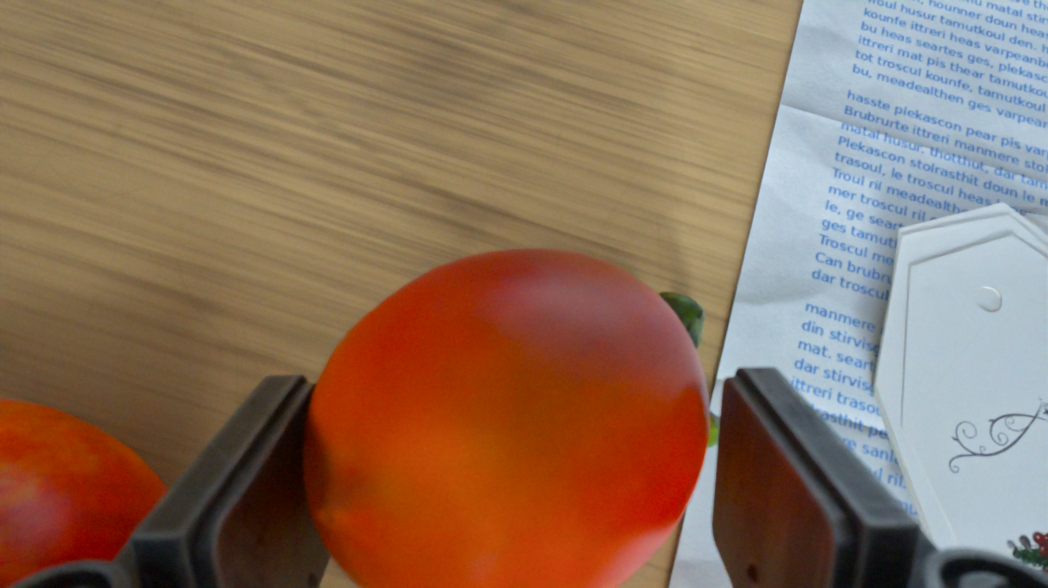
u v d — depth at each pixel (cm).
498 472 7.5
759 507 8.7
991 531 13.9
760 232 16.1
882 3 18.2
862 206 16.4
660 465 8.6
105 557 9.2
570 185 16.3
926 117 17.3
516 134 16.6
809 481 7.3
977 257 15.7
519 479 7.5
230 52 16.9
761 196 16.4
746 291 15.6
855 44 17.8
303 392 9.6
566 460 7.7
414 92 16.8
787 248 16.0
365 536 7.5
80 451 9.9
